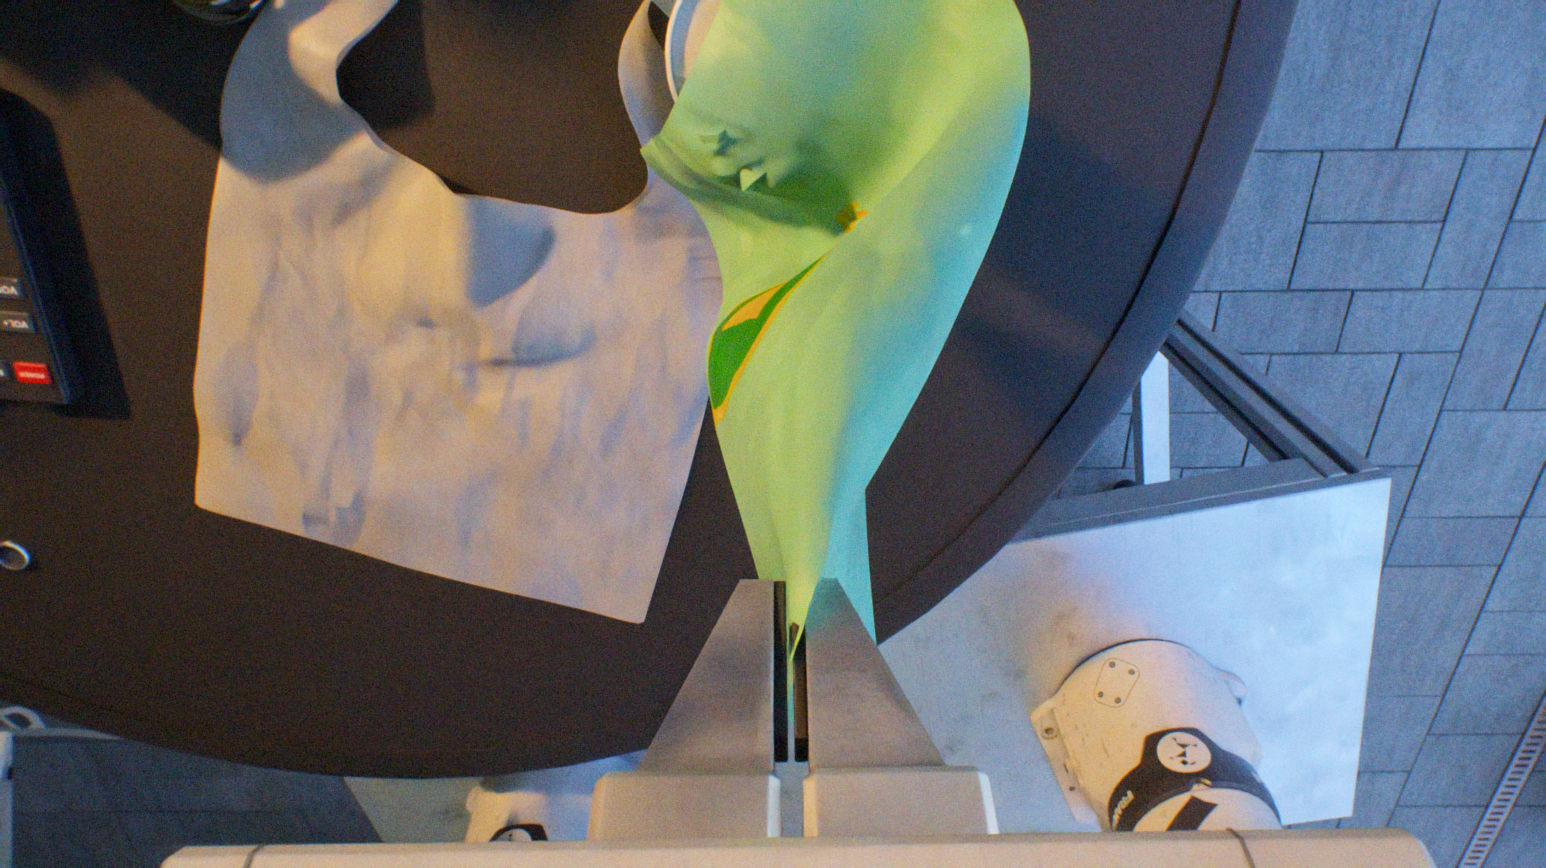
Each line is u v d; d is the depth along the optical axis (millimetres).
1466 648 1496
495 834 724
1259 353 1256
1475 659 1506
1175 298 474
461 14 414
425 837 862
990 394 502
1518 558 1410
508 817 738
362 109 434
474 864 84
